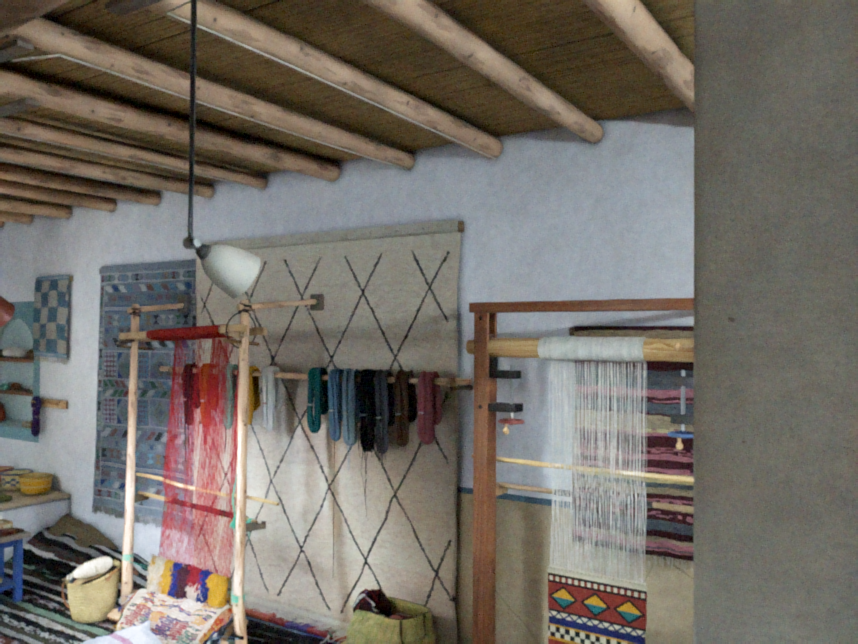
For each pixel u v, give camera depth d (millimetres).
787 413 669
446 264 4242
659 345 2901
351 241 4630
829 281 652
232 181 4859
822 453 653
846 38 648
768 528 676
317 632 4505
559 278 3910
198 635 4034
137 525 5808
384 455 4243
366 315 4549
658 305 2895
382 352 4470
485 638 3292
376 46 2862
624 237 3724
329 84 2977
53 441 6463
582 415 3162
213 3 2435
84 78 3240
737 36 697
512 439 4045
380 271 4503
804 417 662
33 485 6187
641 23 2394
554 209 3932
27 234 6749
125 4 2176
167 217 5673
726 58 702
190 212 1787
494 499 3361
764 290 681
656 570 3610
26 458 6694
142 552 5769
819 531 654
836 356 649
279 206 5030
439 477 4229
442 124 3597
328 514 4686
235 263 1835
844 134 648
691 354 2832
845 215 647
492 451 3346
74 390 6304
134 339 5021
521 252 4033
